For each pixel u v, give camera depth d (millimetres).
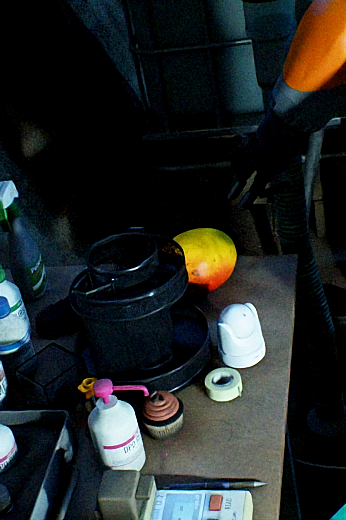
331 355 2068
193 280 1583
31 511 1240
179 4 2796
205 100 2954
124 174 3571
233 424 1365
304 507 1979
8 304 1479
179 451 1337
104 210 3355
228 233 3262
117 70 3980
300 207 1872
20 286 1703
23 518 1232
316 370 2096
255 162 1519
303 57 1378
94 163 3472
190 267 1579
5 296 1569
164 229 3360
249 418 1370
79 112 3570
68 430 1343
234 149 1540
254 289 1638
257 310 1585
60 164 3275
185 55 2881
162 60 2902
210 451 1327
